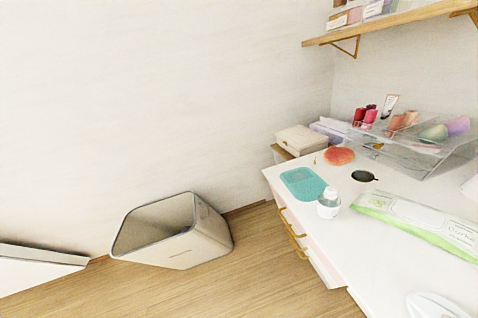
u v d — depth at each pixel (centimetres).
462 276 22.6
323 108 76.5
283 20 48.3
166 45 44.5
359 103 61.9
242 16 45.0
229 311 73.4
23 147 51.3
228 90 57.8
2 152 50.6
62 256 87.7
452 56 35.0
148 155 66.4
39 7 34.3
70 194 68.4
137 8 38.4
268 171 52.2
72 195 69.0
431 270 23.8
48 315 88.6
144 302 83.9
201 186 89.5
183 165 75.5
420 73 41.2
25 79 41.1
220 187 95.1
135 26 40.3
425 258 25.1
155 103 53.7
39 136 50.6
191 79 52.0
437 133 31.3
